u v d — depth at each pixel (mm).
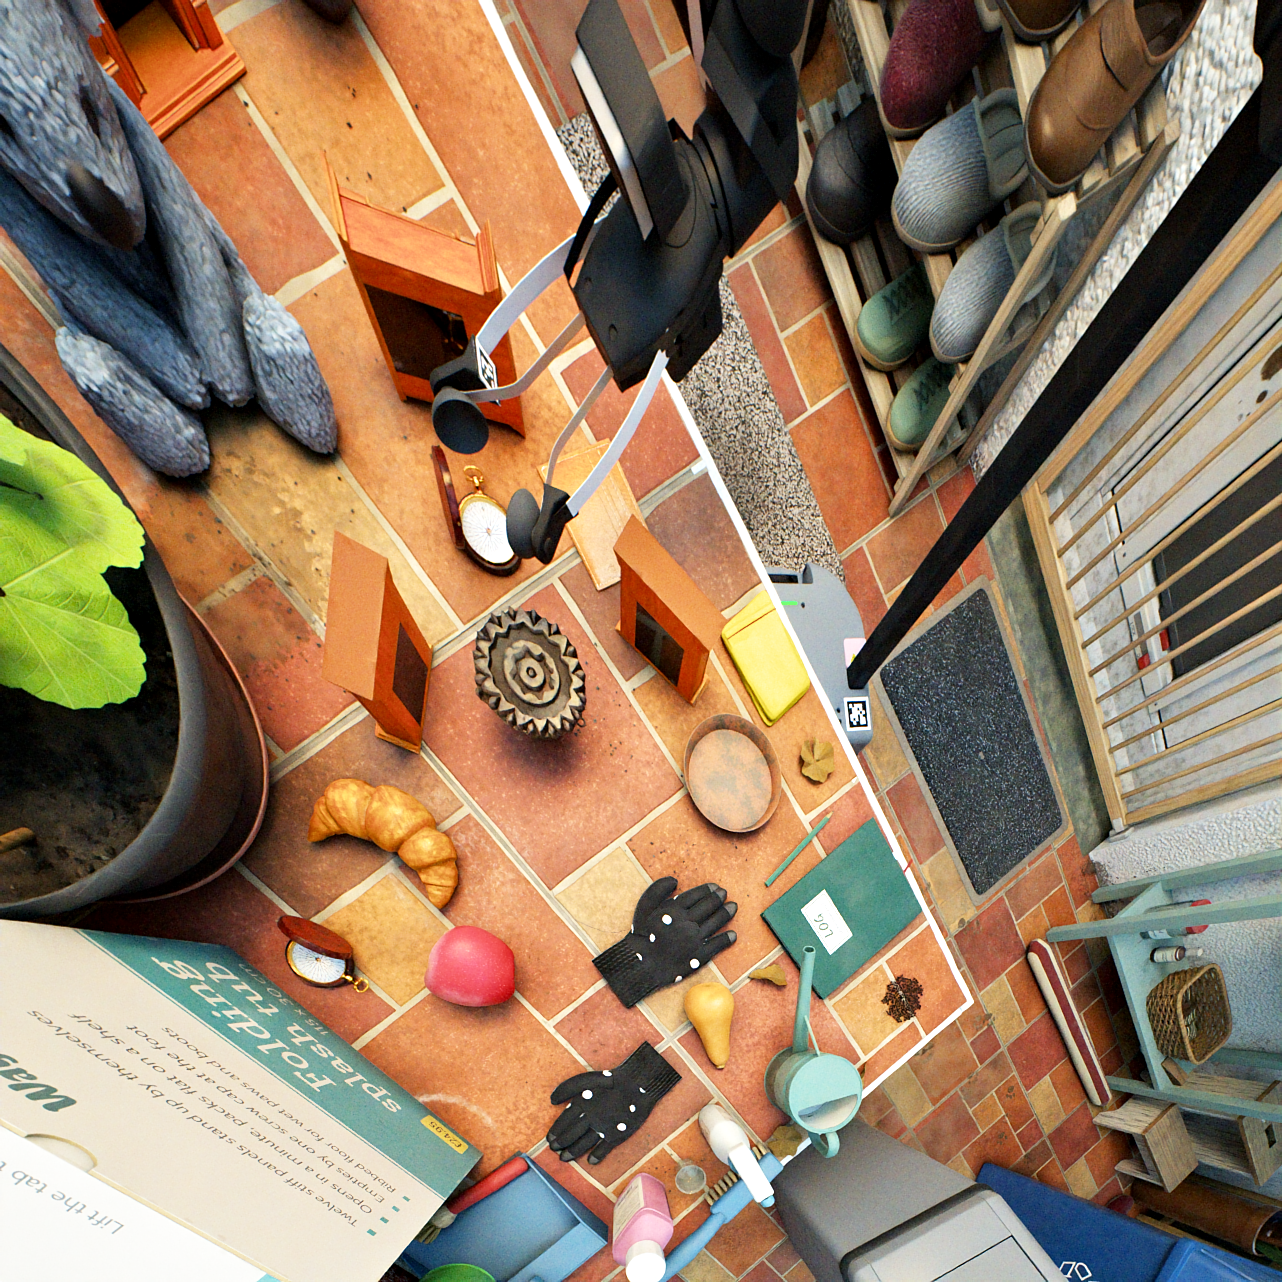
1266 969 1337
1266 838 1143
